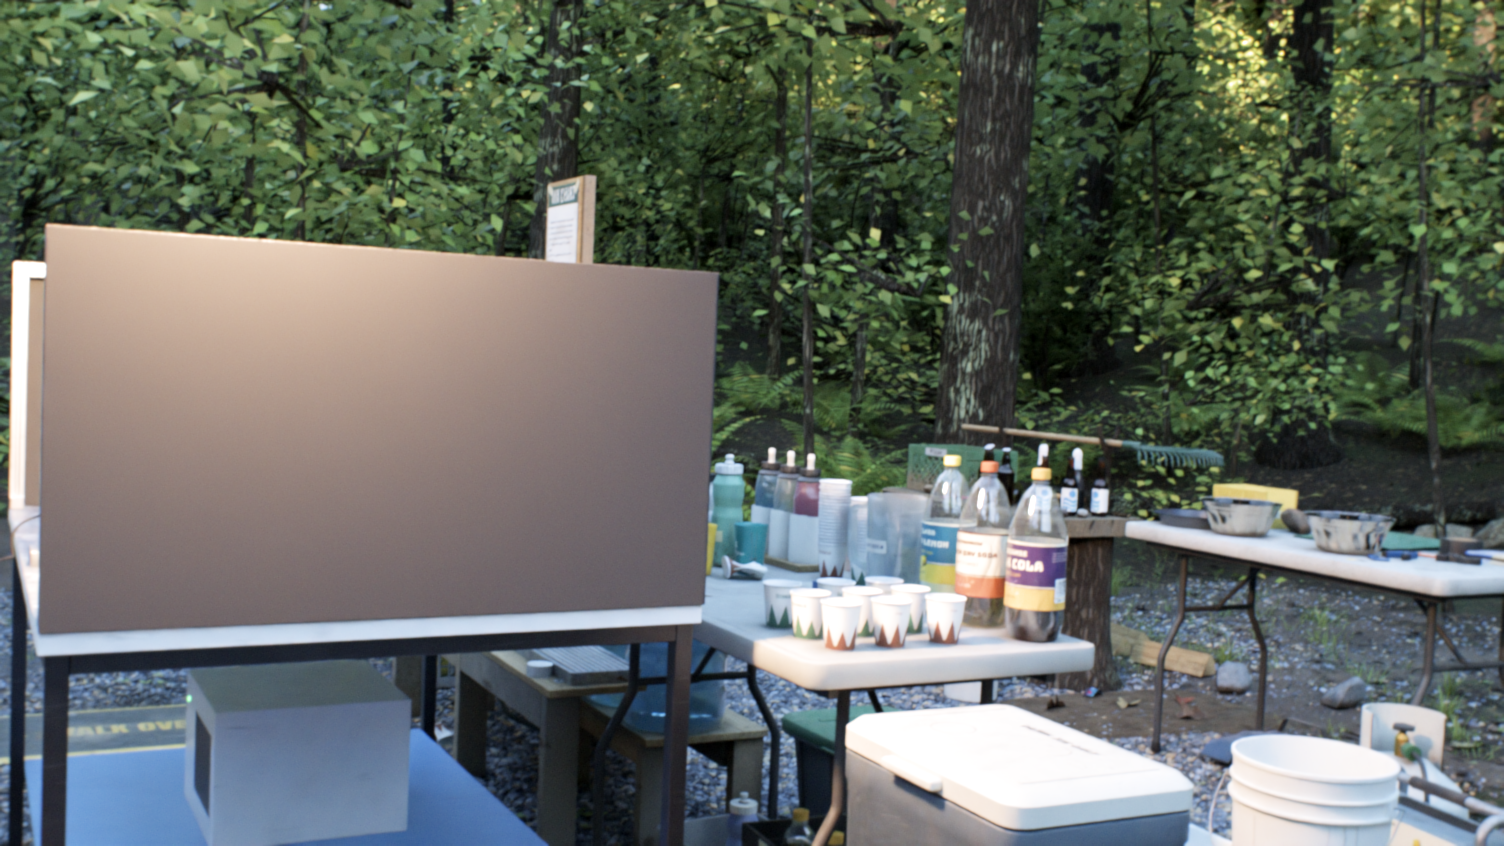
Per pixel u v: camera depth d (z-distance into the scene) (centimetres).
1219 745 474.2
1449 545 436.2
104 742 442.6
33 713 474.9
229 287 214.9
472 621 235.5
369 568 226.8
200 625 216.0
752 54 1577.6
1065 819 206.7
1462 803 307.2
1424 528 1010.2
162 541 212.9
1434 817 311.8
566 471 240.6
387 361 226.1
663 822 256.6
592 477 242.7
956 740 231.1
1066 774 214.6
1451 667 408.7
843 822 315.5
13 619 343.8
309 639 224.0
